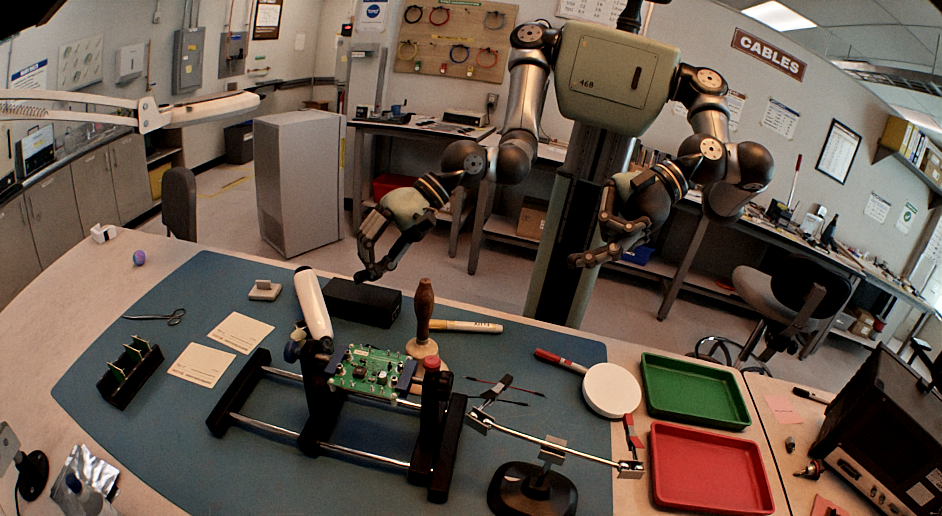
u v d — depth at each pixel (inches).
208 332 19.69
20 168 25.93
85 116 7.87
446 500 15.68
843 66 81.80
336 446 15.78
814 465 20.04
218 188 112.37
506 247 109.63
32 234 35.76
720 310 108.45
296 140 68.73
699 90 30.29
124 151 63.86
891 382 17.05
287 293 24.55
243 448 14.86
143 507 10.35
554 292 56.28
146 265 23.04
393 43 83.34
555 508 15.98
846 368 100.52
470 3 75.56
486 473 17.54
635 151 94.32
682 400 24.34
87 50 35.66
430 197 21.69
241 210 100.44
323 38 164.32
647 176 17.58
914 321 132.48
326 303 23.12
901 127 66.37
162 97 83.60
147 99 11.89
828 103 76.07
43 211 38.10
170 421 14.22
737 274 63.20
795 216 98.61
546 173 103.27
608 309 94.29
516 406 21.29
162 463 12.38
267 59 134.44
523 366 23.98
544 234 52.17
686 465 20.03
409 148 102.09
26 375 10.11
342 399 18.32
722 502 18.27
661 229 105.83
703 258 112.03
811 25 88.79
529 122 32.96
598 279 105.73
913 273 95.52
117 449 11.51
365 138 97.48
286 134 65.79
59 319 14.93
